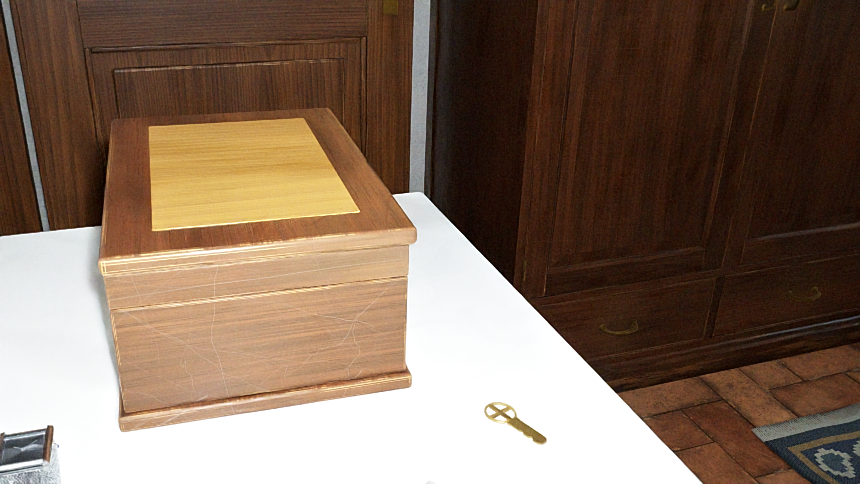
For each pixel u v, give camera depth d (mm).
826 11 1900
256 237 488
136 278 470
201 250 473
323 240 493
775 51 1895
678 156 1924
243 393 524
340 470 483
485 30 1894
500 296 681
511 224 1874
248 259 483
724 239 2086
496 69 1864
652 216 1972
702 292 2138
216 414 520
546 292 1952
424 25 2201
